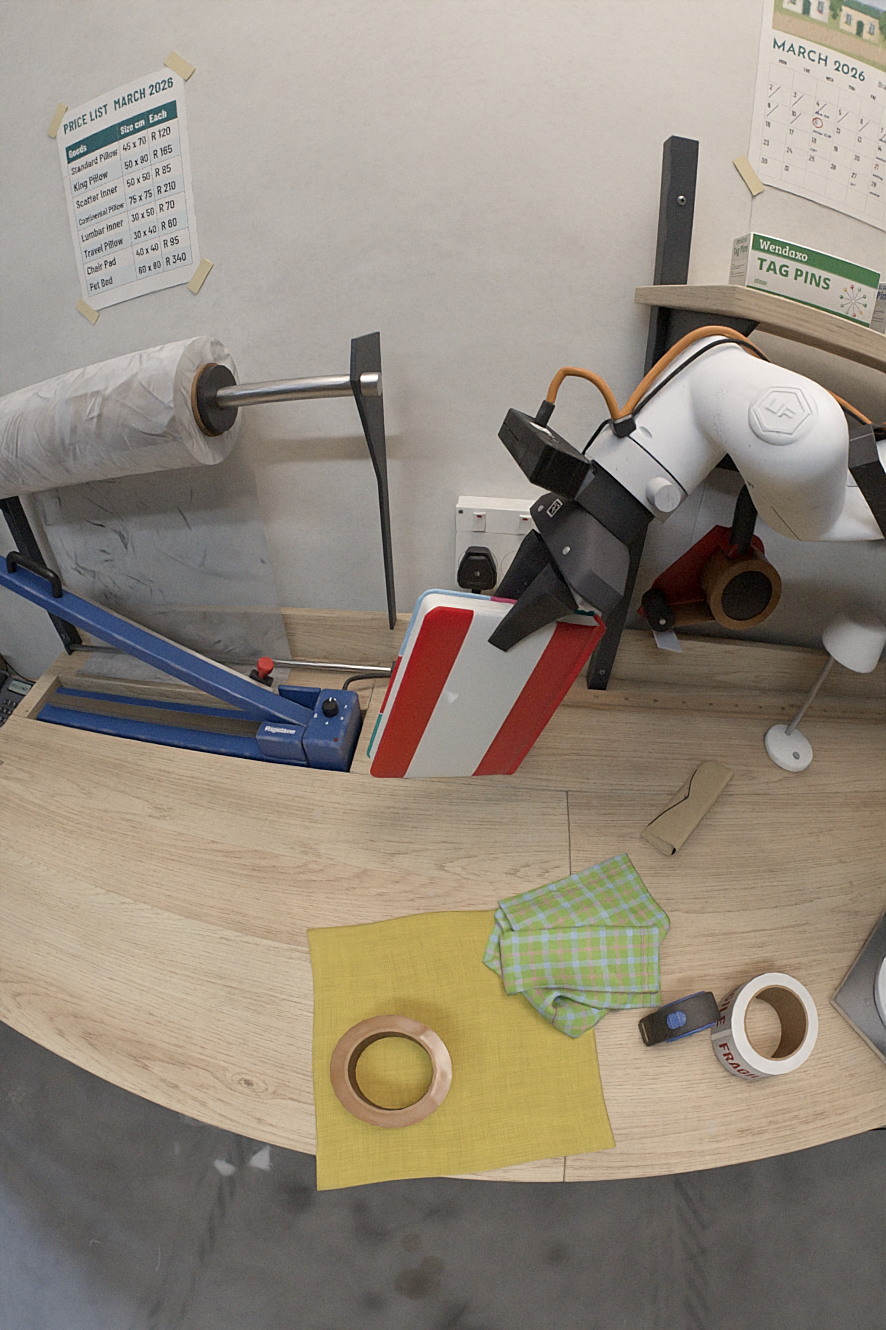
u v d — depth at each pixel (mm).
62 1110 770
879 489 211
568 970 427
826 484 205
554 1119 328
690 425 259
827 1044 328
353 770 651
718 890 494
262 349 522
